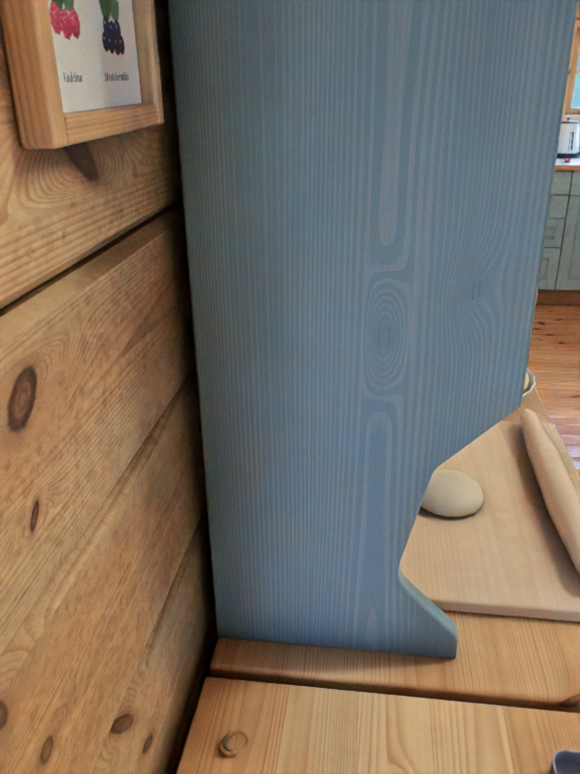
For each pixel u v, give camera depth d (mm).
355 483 649
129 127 428
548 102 493
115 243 491
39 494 373
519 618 775
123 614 509
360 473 643
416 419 612
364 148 523
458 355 581
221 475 666
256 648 741
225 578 719
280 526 681
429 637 714
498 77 490
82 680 440
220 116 527
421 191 530
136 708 547
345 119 516
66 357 398
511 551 855
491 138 508
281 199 547
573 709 676
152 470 562
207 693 689
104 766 486
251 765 616
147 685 573
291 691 689
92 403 438
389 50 493
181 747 689
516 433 1131
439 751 625
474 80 493
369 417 618
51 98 327
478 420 604
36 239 358
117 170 463
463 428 609
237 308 591
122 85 443
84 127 364
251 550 699
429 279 558
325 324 586
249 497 672
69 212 394
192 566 703
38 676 380
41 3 314
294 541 687
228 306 592
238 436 645
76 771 436
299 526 678
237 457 655
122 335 484
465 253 545
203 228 566
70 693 423
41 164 360
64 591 411
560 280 4389
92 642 454
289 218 553
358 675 706
